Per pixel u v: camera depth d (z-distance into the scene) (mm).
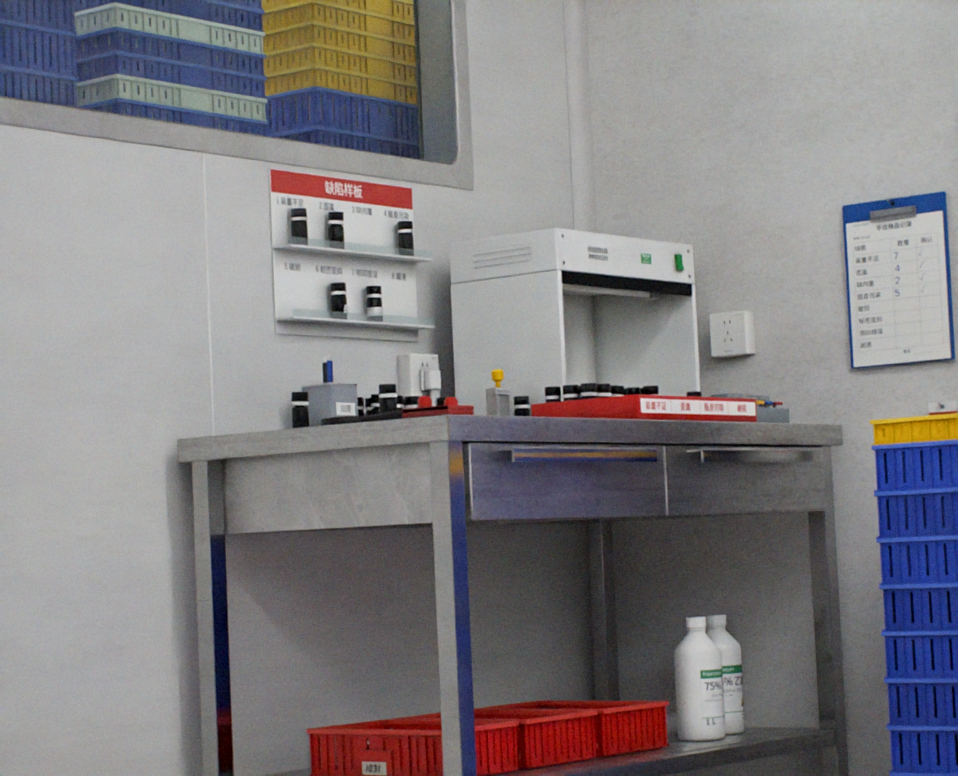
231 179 4370
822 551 4685
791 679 4842
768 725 4872
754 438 4480
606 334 5023
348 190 4608
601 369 5028
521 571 4936
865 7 4780
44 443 3979
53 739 3945
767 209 4909
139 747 4089
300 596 4424
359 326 4601
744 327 4893
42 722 3929
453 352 4822
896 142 4729
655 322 4947
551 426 4001
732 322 4911
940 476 4156
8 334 3938
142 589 4123
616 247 4699
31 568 3936
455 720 3788
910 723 4176
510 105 5030
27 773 3897
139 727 4093
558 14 5188
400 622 4633
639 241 4761
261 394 4386
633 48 5126
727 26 4981
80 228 4077
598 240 4654
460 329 4688
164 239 4228
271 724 4339
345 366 4569
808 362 4839
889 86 4742
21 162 3988
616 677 5014
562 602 5035
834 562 4698
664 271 4821
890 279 4712
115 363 4115
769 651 4876
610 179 5154
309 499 4048
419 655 4669
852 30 4797
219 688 4124
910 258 4686
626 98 5134
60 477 4000
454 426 3805
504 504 3900
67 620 3987
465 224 4883
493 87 4990
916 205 4683
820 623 4683
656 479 4238
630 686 5085
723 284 4970
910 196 4692
